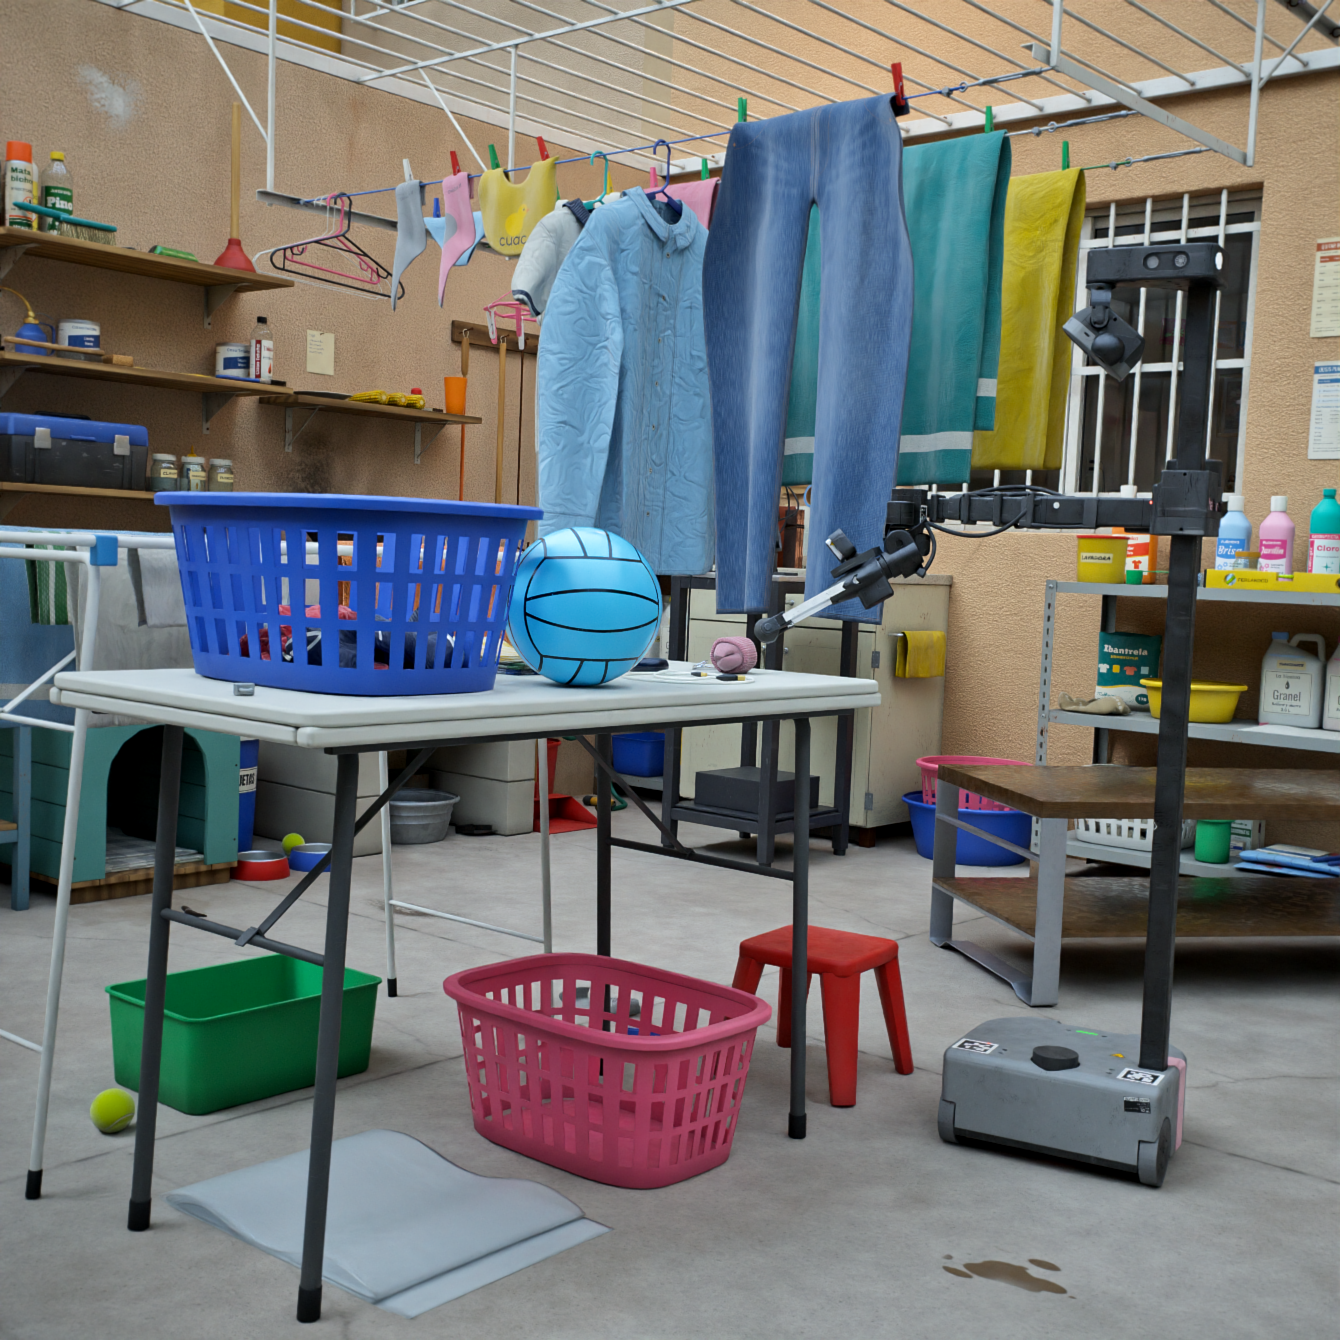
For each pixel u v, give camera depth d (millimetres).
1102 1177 2557
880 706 5383
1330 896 4060
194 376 4625
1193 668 5096
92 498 4715
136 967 3558
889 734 5436
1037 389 3630
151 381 4667
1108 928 3581
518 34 6935
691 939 4017
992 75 5492
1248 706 4988
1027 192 3619
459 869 4771
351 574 1953
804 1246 2251
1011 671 5505
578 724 2125
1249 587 4570
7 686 2624
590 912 4271
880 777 5415
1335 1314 2123
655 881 4712
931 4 5636
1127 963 3963
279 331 5142
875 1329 2019
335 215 4383
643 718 2219
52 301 4583
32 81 4496
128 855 4364
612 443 3399
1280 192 4886
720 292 3336
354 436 5388
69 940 3771
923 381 3436
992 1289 2145
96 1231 2214
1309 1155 2699
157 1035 2213
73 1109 2674
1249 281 5055
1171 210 5204
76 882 4111
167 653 2563
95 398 4699
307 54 5144
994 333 3367
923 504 2721
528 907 4301
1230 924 3679
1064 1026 2803
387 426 5486
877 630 5335
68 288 4614
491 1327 1983
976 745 5600
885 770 5434
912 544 2690
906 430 3464
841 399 3132
